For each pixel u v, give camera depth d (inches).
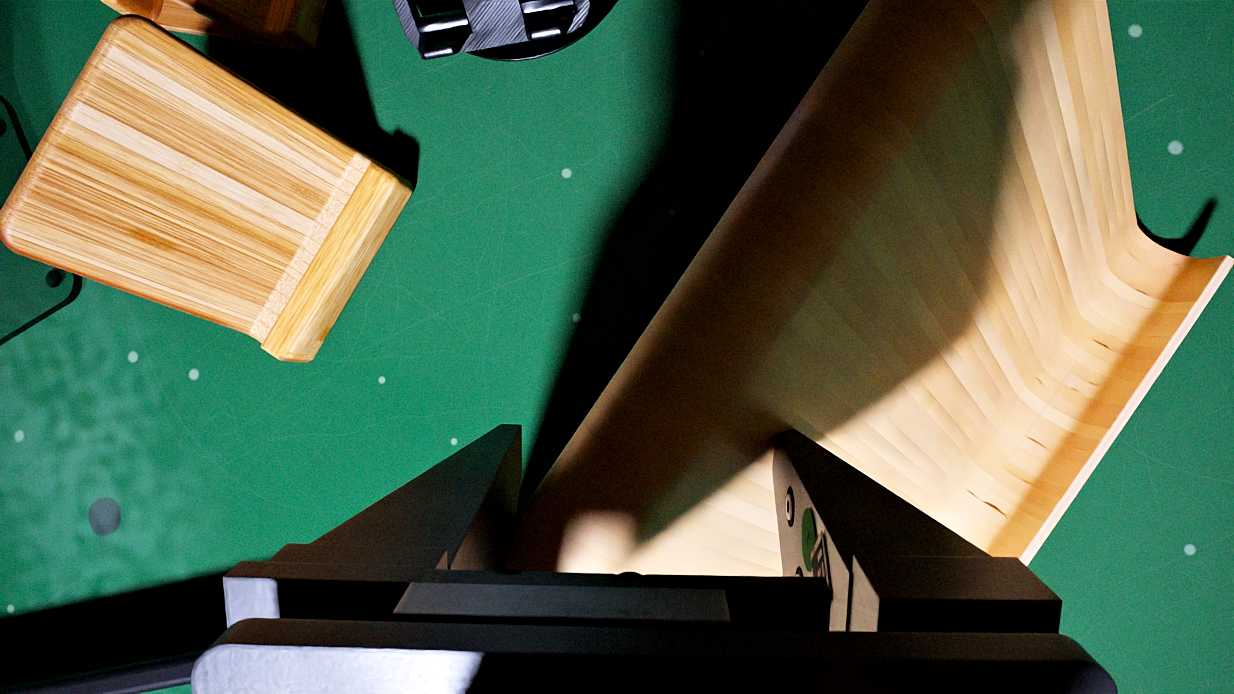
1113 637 11.54
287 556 4.69
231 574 4.14
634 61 13.10
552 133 13.21
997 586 4.42
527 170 13.23
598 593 4.01
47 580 13.99
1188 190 11.79
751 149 12.74
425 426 13.19
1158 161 11.87
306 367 13.55
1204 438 11.54
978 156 7.61
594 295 12.94
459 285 13.27
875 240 7.10
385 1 13.79
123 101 10.35
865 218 6.84
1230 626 11.33
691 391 6.68
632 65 13.10
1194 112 11.84
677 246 12.80
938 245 7.90
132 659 12.74
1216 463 11.50
